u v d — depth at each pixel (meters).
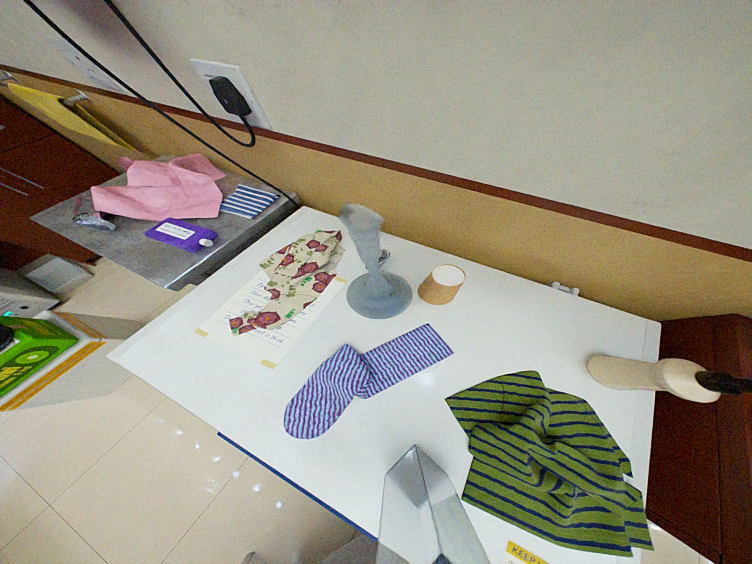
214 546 0.819
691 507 0.291
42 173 1.114
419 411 0.353
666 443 0.350
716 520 0.269
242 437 0.339
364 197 0.520
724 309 0.380
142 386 1.104
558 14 0.177
